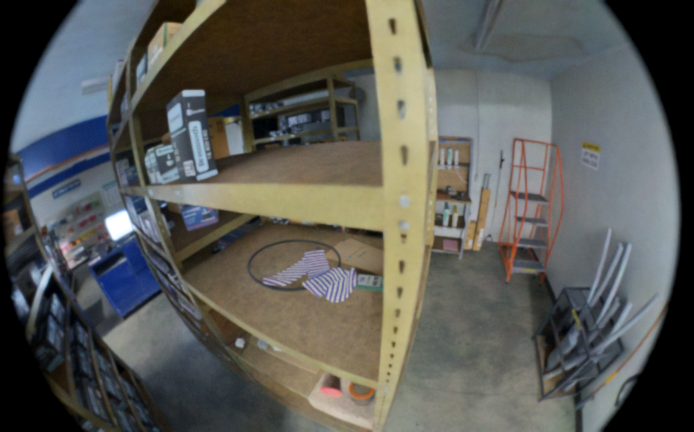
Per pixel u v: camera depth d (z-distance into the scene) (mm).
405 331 251
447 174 2844
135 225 1129
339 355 432
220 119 995
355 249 858
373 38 136
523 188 2355
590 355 452
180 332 1832
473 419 867
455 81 2260
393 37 130
